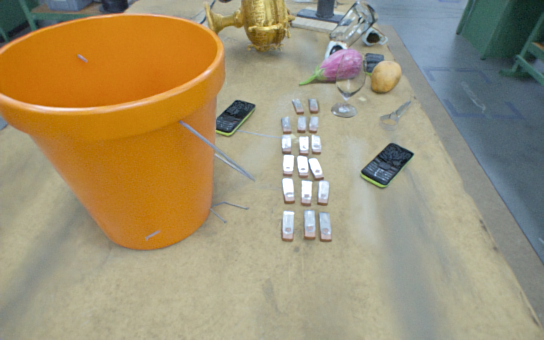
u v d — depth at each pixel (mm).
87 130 316
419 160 689
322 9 1206
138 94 557
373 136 746
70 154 355
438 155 702
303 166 651
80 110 304
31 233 534
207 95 373
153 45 514
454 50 3261
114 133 324
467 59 3118
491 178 1939
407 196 614
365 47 1102
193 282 480
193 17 1262
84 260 501
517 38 3045
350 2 1487
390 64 853
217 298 463
